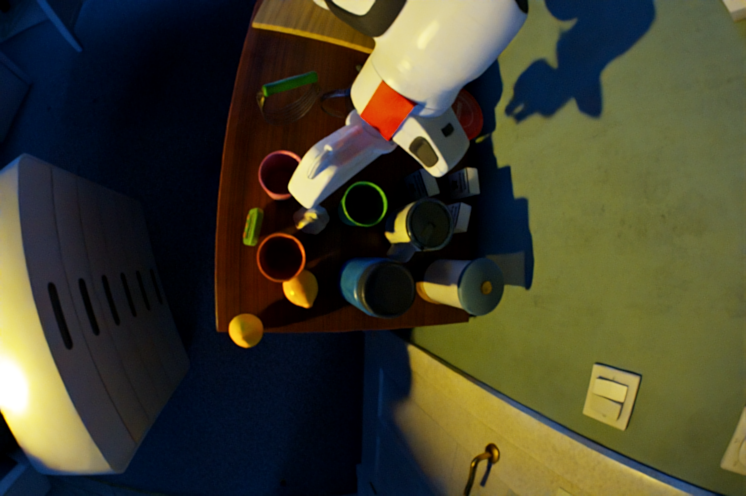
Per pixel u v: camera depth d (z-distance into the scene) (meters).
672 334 0.231
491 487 0.509
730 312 0.150
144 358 0.814
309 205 0.305
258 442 1.320
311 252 0.547
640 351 0.275
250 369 1.325
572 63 0.368
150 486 1.100
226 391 1.285
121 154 1.131
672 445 0.181
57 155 0.991
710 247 0.186
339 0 0.189
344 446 1.454
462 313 0.641
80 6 0.777
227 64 1.283
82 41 0.967
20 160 0.349
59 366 0.388
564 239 0.429
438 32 0.169
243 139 0.510
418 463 0.873
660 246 0.260
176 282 1.229
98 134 1.079
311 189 0.287
